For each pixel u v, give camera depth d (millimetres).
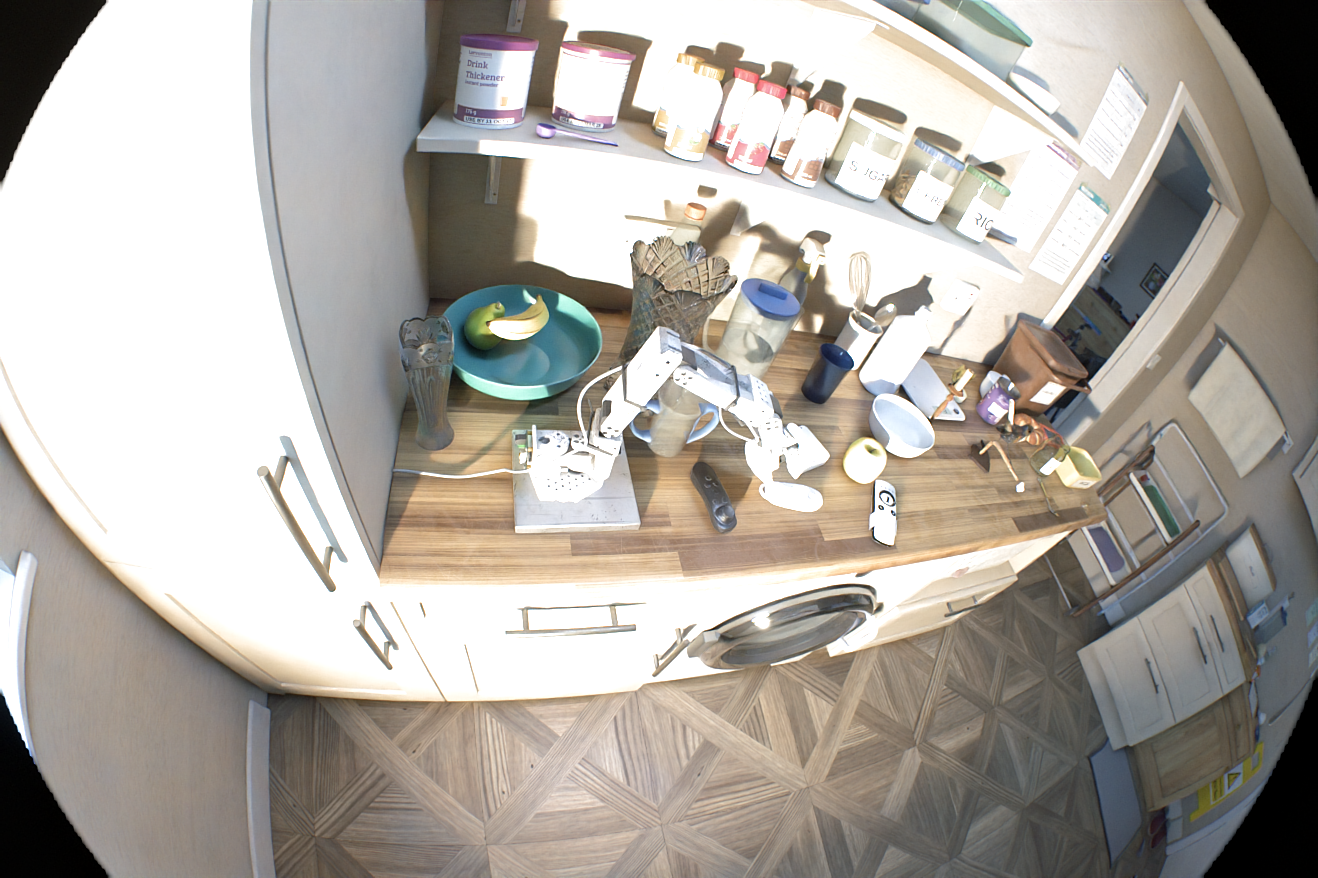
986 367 1366
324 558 463
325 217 312
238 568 481
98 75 91
